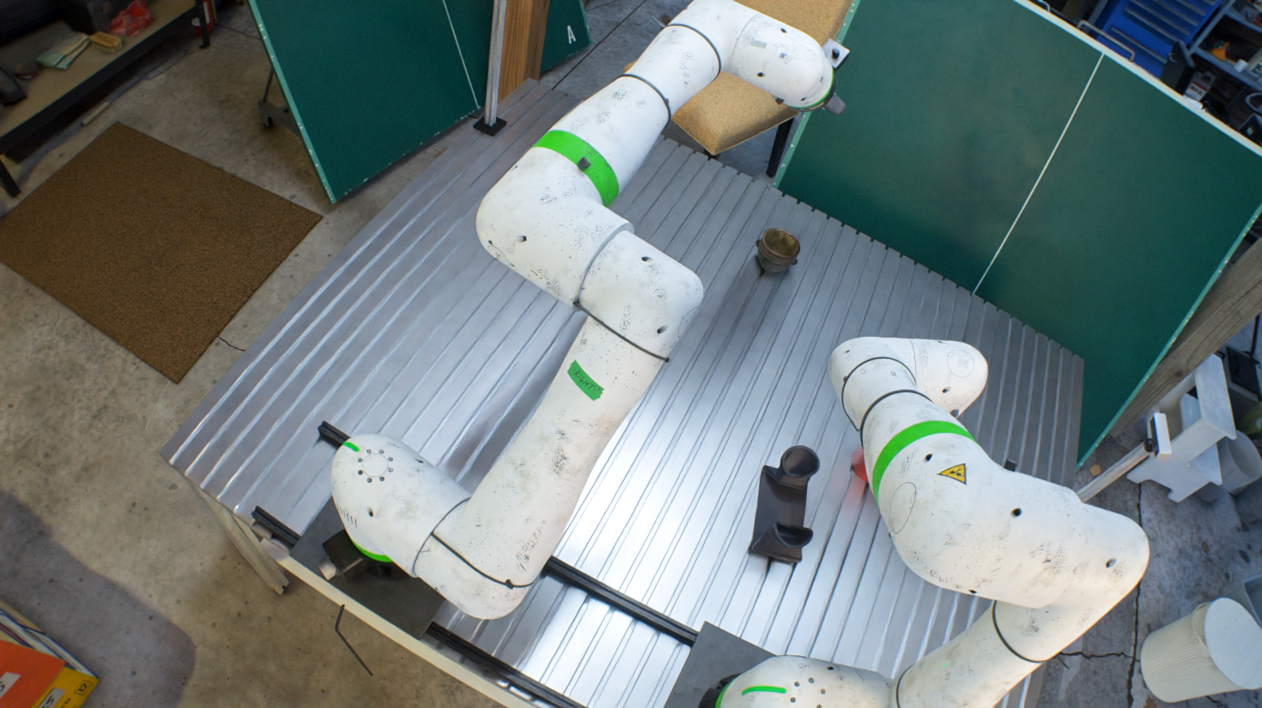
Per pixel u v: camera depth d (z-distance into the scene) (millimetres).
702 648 1120
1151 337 2175
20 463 1775
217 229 2401
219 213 2442
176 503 1854
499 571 879
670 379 1425
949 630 1240
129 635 1613
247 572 1804
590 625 1135
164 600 1695
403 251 1473
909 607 1249
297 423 1220
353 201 2597
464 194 1608
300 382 1264
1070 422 1577
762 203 1760
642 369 855
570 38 3190
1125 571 606
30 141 2471
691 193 1729
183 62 2899
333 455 1209
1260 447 2715
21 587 1591
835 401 1474
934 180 2198
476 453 1275
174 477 1894
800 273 1653
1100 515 632
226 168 2578
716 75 1030
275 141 2701
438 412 1290
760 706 857
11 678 1218
